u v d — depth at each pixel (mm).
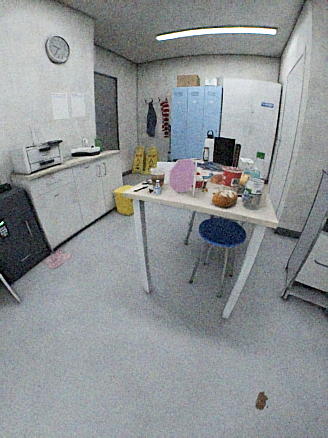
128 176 3616
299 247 1040
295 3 723
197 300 1052
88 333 794
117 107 2834
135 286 1137
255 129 2377
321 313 864
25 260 1094
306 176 1373
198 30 1558
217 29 1476
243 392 549
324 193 778
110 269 1262
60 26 933
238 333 834
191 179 738
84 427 381
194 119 2672
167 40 1918
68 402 458
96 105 2372
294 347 706
